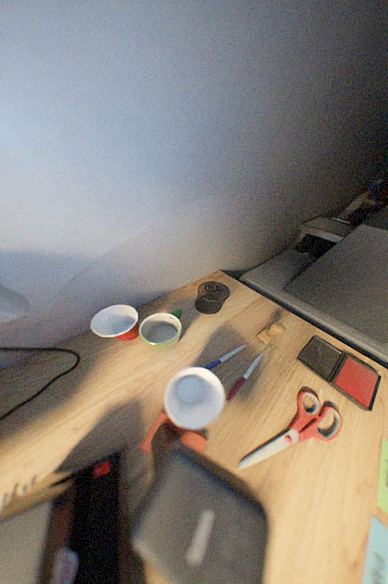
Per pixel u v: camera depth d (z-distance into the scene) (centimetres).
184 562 10.1
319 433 25.0
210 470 13.4
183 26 12.4
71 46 10.3
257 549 10.4
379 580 16.9
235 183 29.4
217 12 12.9
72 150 13.8
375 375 32.7
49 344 31.6
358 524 19.5
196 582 9.6
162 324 36.3
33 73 10.2
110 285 29.5
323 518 19.6
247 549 10.4
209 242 39.7
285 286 55.1
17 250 16.7
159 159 18.5
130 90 13.2
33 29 9.2
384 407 29.5
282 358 34.8
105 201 18.4
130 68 12.4
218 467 14.6
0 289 17.0
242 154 25.3
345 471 22.8
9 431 22.6
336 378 31.5
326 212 99.8
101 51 11.1
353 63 25.2
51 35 9.7
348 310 44.4
